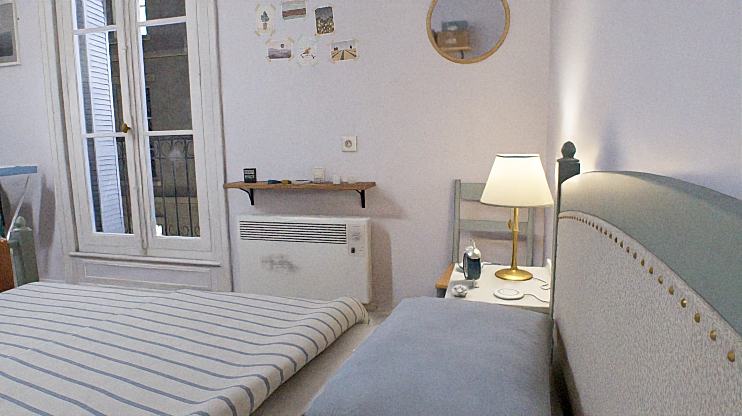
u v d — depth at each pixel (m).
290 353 1.022
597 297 0.731
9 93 2.990
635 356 0.527
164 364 1.004
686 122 0.588
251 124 2.567
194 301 1.405
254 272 2.573
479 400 0.738
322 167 2.387
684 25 0.593
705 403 0.347
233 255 2.724
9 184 3.109
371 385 0.797
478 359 0.833
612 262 0.646
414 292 2.473
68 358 1.029
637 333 0.524
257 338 1.136
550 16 2.090
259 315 1.287
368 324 1.383
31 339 1.189
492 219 2.312
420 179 2.374
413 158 2.366
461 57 2.225
